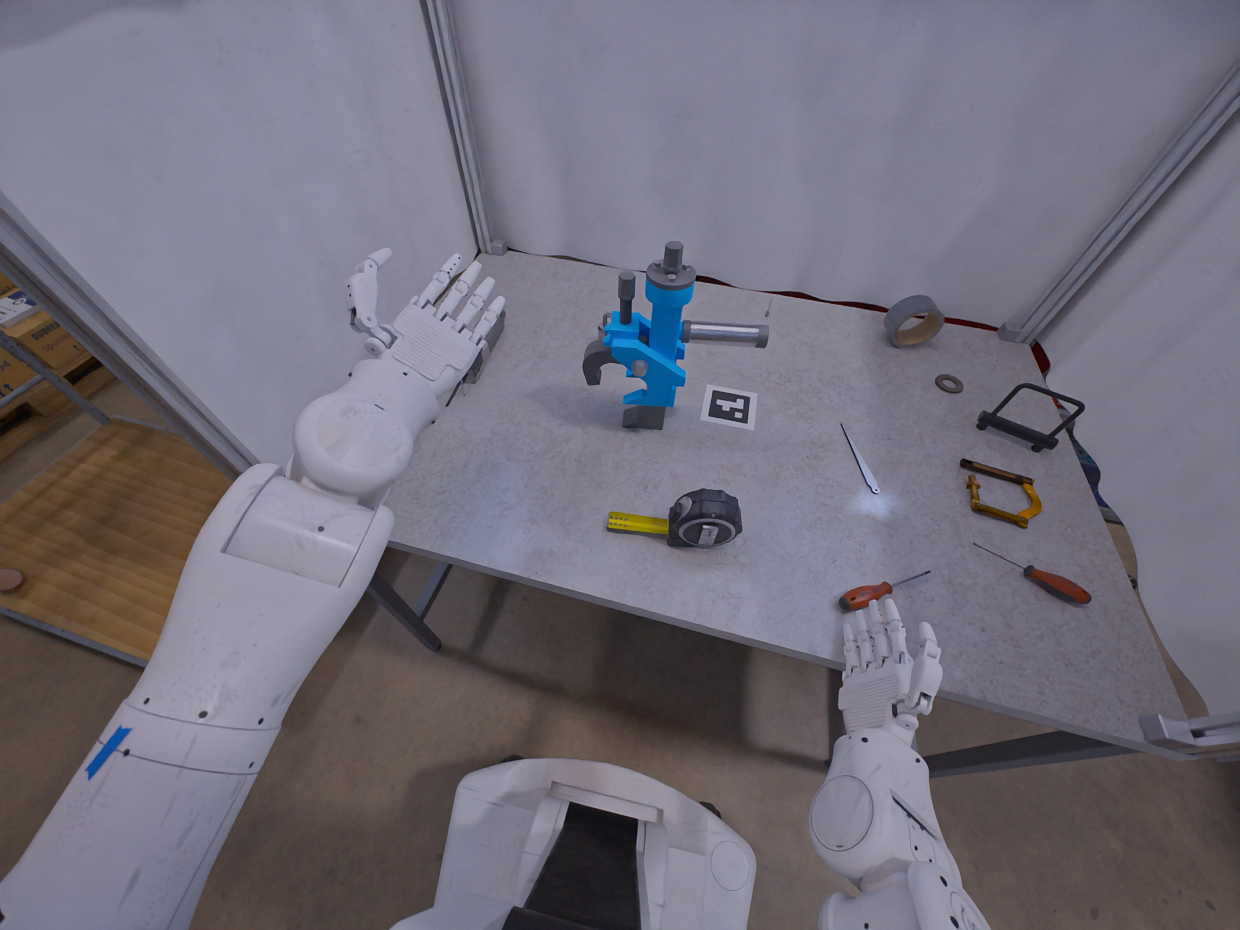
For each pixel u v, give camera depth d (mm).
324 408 324
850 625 592
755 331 652
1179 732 517
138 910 216
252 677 264
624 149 933
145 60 470
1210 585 563
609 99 875
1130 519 705
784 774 1178
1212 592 560
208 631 259
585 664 1330
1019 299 959
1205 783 1179
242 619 267
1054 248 874
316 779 1152
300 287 705
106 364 491
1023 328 964
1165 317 709
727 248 1040
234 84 559
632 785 893
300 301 709
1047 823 1125
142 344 486
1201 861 1084
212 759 245
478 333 487
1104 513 1617
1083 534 702
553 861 516
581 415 831
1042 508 729
